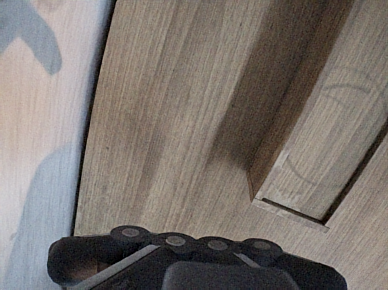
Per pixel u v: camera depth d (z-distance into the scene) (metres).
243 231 0.217
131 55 0.200
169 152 0.213
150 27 0.191
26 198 0.179
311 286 0.063
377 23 0.118
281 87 0.181
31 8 0.126
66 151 0.222
